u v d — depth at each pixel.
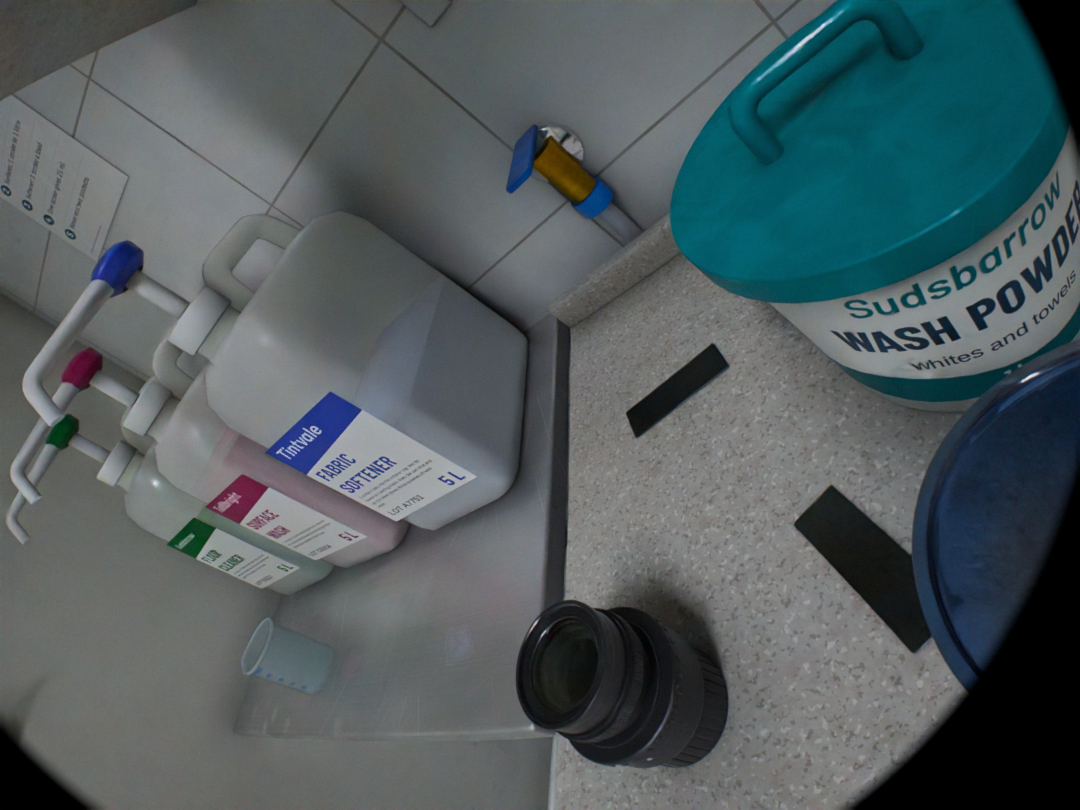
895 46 0.169
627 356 0.413
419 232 0.516
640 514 0.315
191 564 0.667
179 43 0.425
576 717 0.181
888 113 0.166
